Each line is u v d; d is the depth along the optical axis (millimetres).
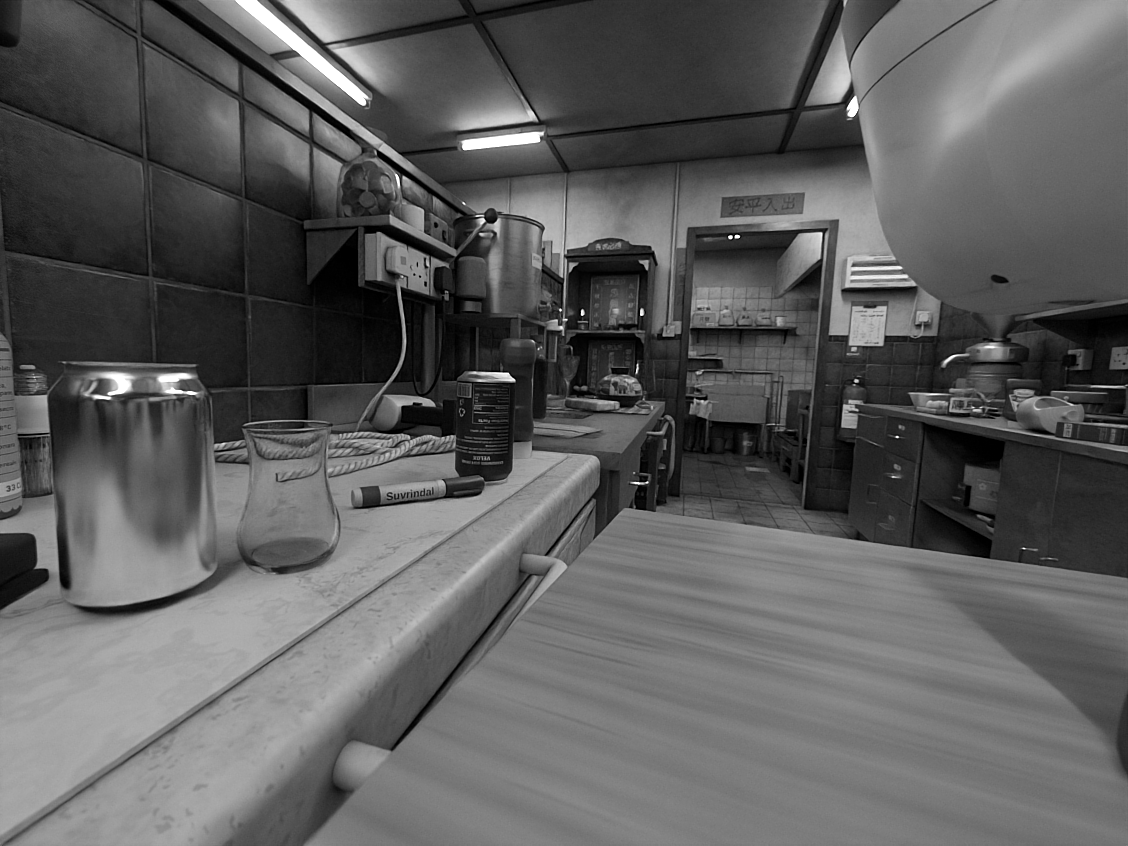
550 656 154
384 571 301
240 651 214
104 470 227
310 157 945
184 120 709
